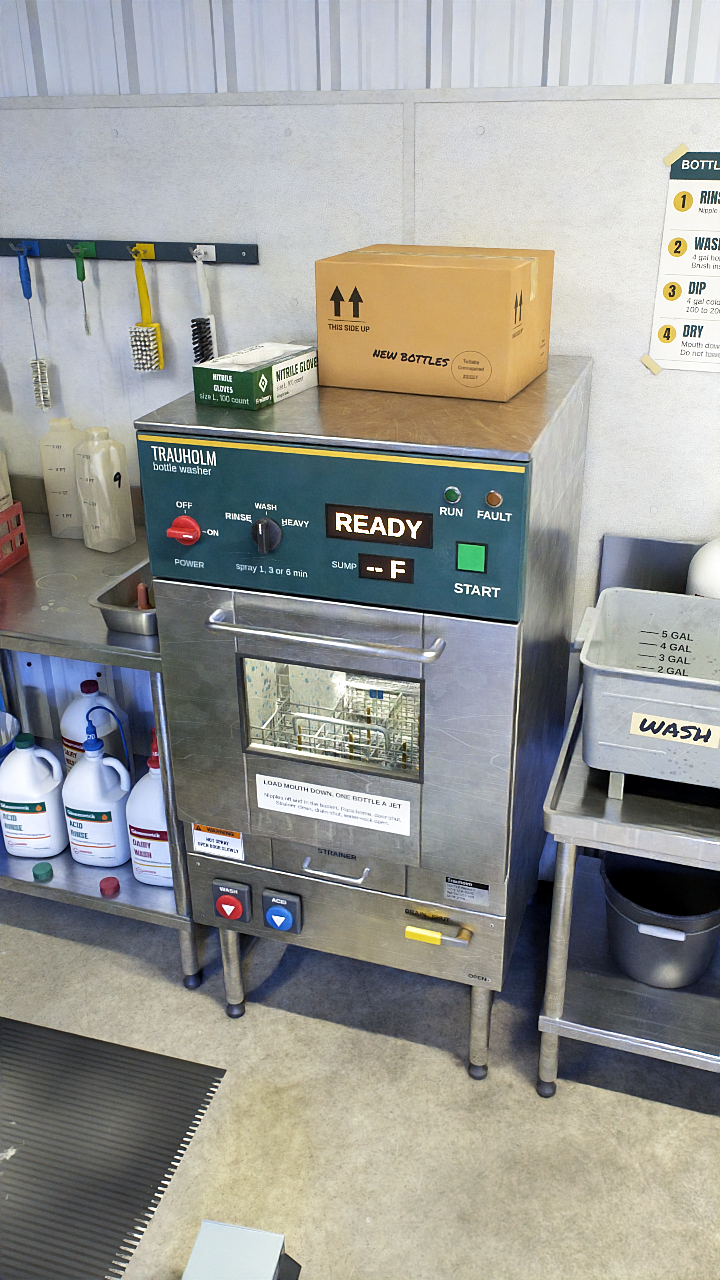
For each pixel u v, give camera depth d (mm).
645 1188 2033
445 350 1860
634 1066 2291
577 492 2223
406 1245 1936
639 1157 2093
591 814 1949
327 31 2121
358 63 2145
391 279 1847
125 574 2267
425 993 2488
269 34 2175
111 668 2983
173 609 1917
